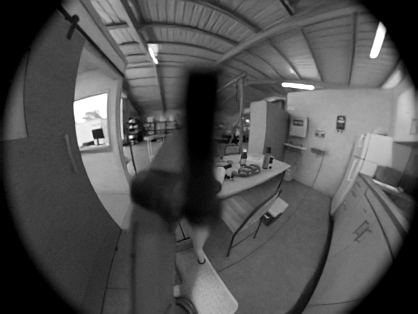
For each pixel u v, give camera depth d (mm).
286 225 779
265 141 1645
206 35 1295
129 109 5361
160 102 7059
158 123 9056
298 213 896
